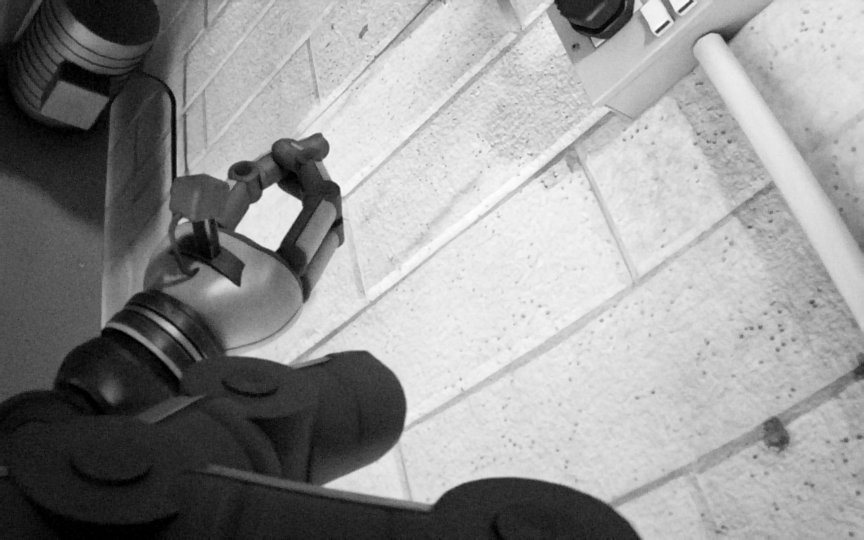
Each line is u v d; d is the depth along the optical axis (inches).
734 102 15.88
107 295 39.01
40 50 34.08
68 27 33.09
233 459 2.95
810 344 13.44
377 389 4.04
